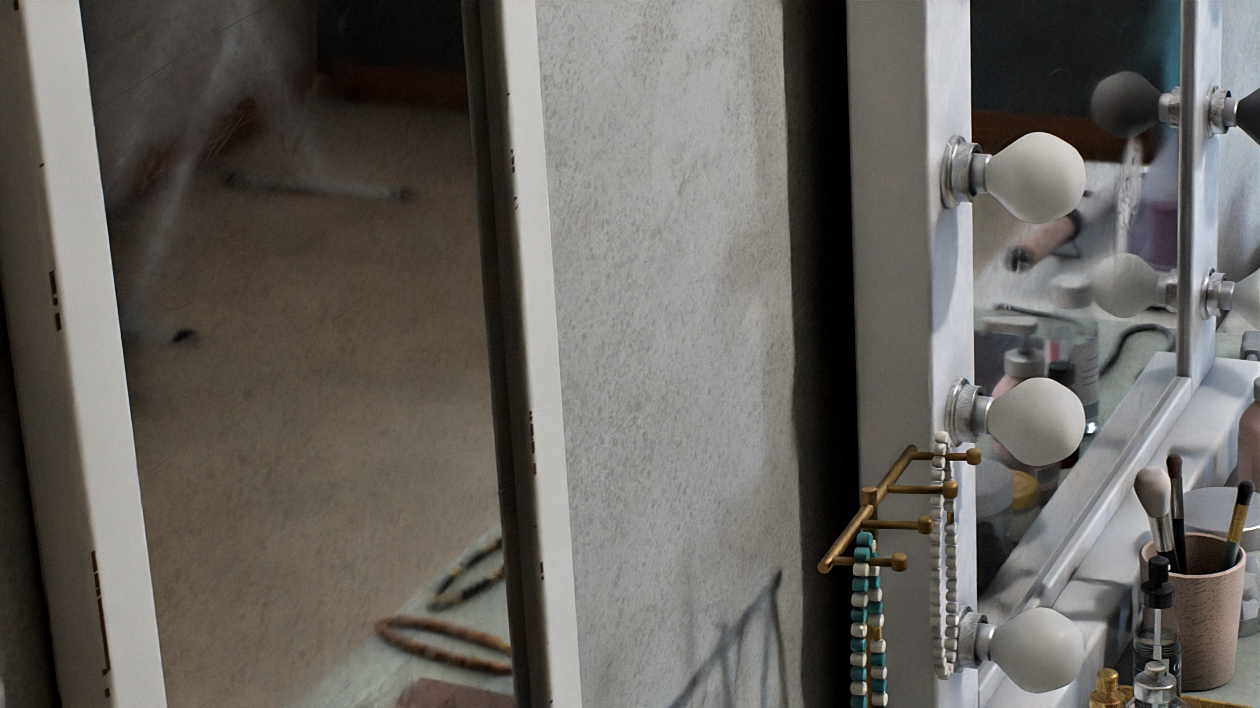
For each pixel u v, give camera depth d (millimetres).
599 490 1672
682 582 1802
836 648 2081
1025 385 1956
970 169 1912
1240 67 3078
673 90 1710
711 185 1778
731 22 1780
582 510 1653
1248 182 3172
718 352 1817
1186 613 2226
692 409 1788
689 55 1726
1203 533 2279
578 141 1598
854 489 2080
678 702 1816
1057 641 2004
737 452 1864
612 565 1700
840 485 2052
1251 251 3223
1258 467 2475
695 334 1780
